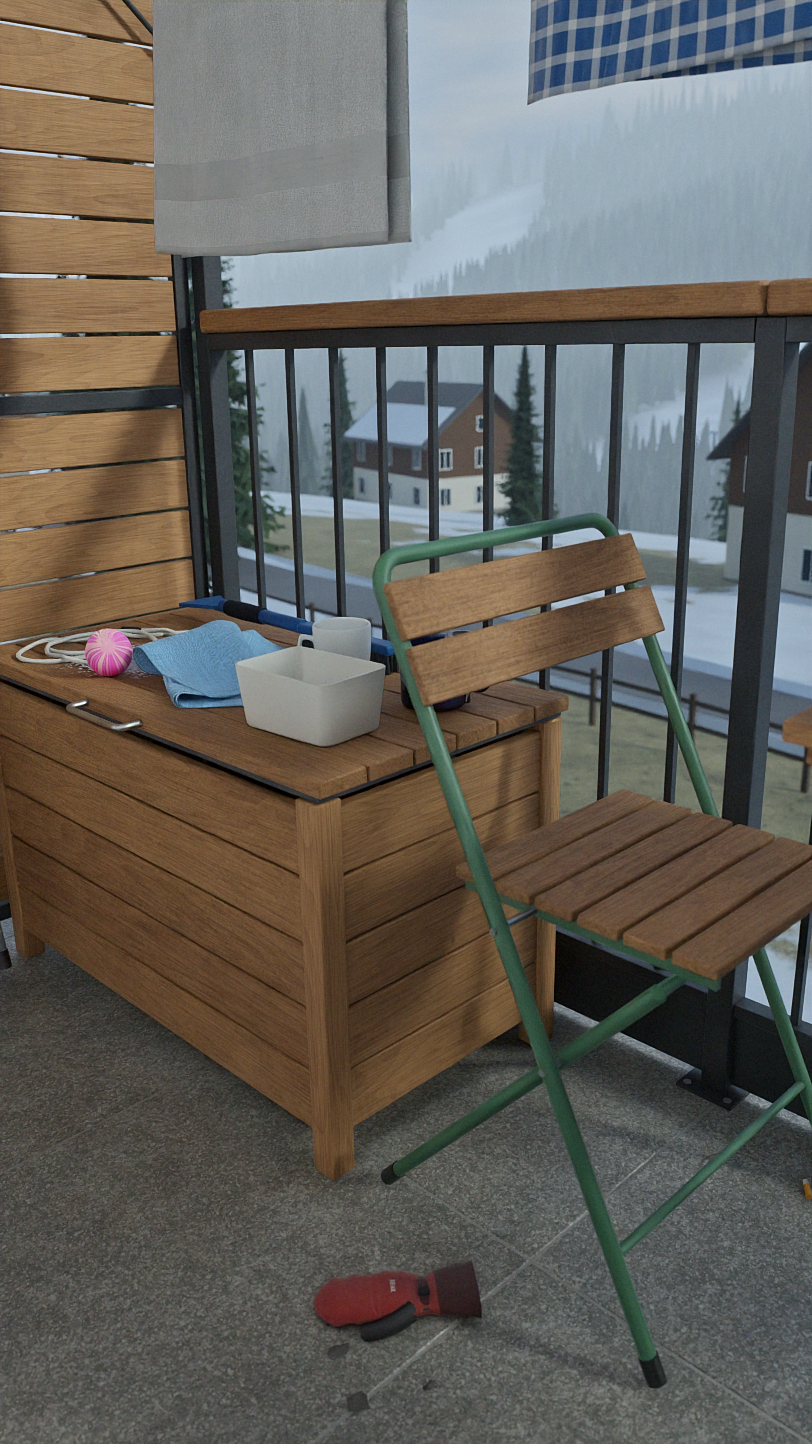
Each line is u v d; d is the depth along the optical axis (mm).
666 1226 1401
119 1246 1383
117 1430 1140
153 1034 1819
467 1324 1264
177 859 1585
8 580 1958
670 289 1390
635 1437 1124
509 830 1606
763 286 1310
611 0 1264
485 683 1225
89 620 2085
